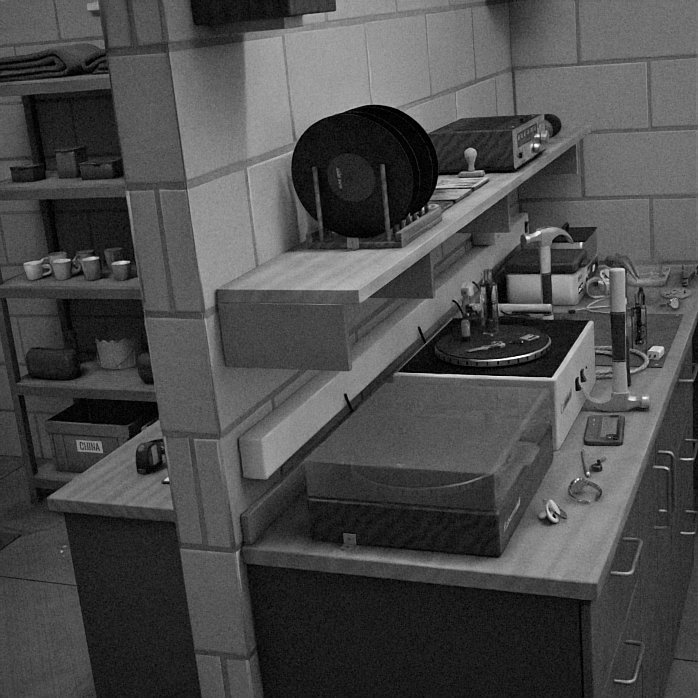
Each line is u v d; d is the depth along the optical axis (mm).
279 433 2158
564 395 2464
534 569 1946
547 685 1988
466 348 2559
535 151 3114
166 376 2054
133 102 1913
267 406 2228
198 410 2051
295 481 2305
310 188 2260
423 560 2014
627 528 2273
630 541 2215
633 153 3842
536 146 3106
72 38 4498
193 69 1939
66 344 4910
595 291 3635
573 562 1957
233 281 2063
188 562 2162
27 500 4760
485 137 2957
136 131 1927
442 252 3239
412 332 2849
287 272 2092
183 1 1902
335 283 1976
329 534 2110
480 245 3503
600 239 3969
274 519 2220
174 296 1997
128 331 4759
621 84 3790
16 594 3971
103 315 4842
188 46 1924
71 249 4801
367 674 2123
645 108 3784
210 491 2094
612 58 3775
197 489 2106
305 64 2354
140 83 1897
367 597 2072
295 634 2157
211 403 2036
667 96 3747
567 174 3944
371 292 1973
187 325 2005
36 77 4168
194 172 1950
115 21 1879
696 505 3901
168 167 1925
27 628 3737
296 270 2101
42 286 4385
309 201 2274
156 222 1965
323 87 2441
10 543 4373
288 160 2289
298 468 2318
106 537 2682
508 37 3850
